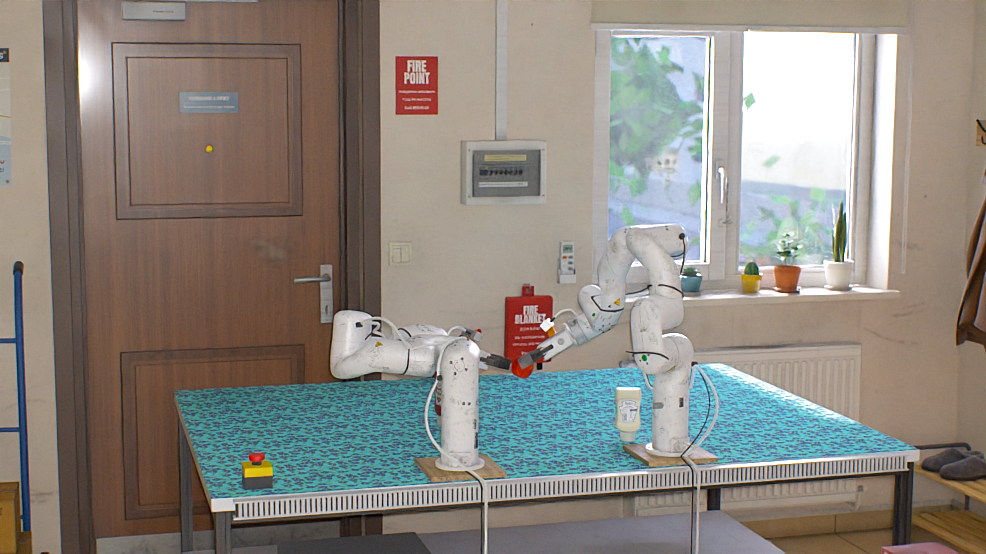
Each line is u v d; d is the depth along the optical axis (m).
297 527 5.456
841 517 5.830
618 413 4.147
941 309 5.844
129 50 5.079
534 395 4.757
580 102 5.339
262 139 5.240
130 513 5.280
